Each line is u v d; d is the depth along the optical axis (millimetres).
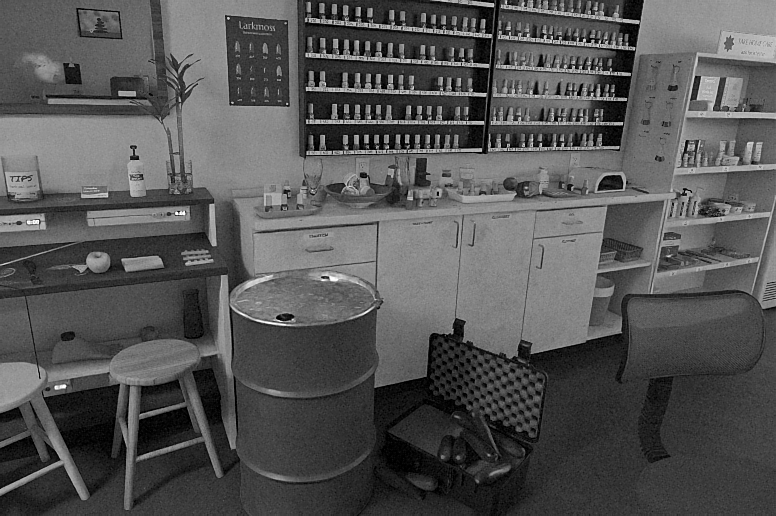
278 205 2076
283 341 1527
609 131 3109
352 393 1654
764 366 2937
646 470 1251
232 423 2083
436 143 2609
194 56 2097
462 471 1827
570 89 2839
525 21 2669
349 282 1888
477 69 2632
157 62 1933
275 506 1708
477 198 2382
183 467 2008
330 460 1672
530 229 2516
